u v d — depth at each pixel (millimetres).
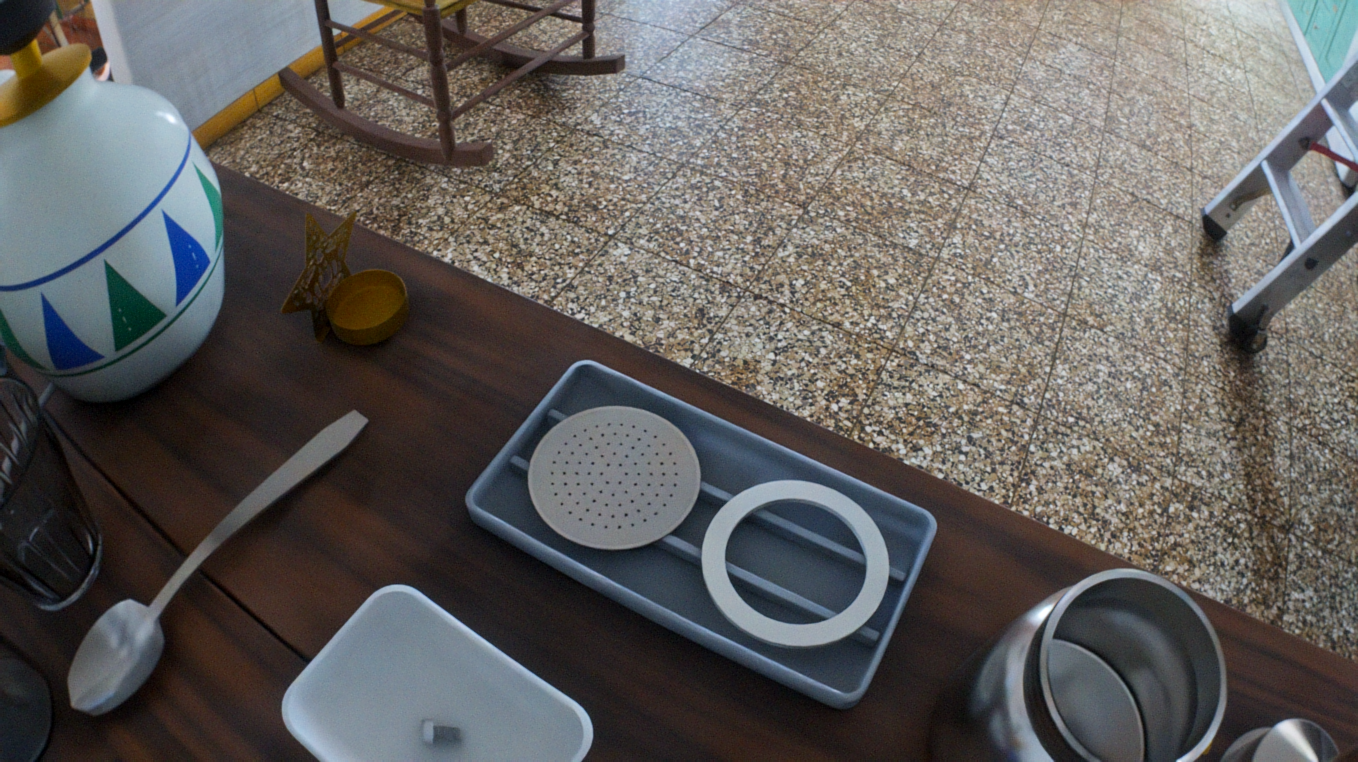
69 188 281
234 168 1893
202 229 354
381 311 413
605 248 1716
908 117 2132
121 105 309
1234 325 1636
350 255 442
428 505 343
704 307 1618
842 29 2466
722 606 307
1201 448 1447
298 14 2052
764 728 288
